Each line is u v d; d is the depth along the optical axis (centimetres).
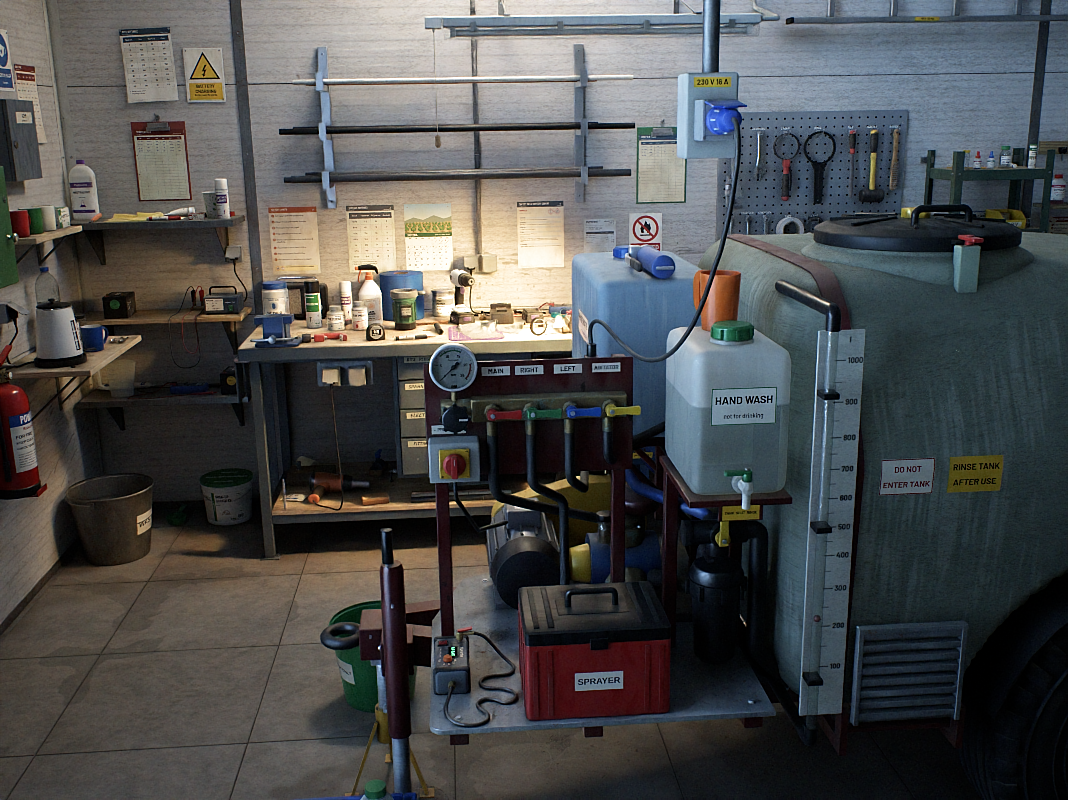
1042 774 230.1
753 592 229.3
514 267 484.3
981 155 488.2
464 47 459.2
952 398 212.9
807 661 218.3
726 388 205.3
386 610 254.6
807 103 476.3
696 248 488.7
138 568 433.0
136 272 471.9
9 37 403.5
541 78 445.8
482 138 469.2
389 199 472.6
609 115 471.0
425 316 475.4
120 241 468.1
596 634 215.4
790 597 225.5
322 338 421.6
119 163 460.0
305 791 285.8
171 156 460.4
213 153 462.0
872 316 215.4
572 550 264.3
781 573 228.0
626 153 475.6
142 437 490.4
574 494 288.2
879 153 482.4
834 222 243.5
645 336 259.3
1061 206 479.6
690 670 238.3
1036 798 231.8
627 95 469.4
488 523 475.1
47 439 426.9
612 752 301.1
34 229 393.8
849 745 302.4
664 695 220.0
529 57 462.3
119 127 456.3
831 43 470.7
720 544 221.5
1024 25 475.2
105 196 462.9
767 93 473.9
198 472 496.6
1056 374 215.3
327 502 444.5
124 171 461.0
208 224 443.0
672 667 239.9
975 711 239.1
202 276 474.5
